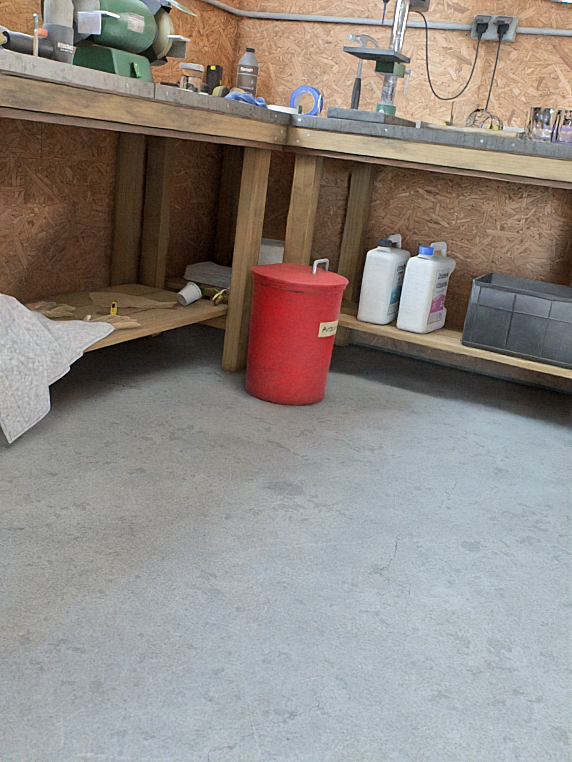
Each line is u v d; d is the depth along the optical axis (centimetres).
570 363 239.8
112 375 247.3
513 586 152.2
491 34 273.0
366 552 157.8
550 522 182.9
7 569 135.7
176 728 104.7
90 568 139.3
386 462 205.9
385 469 201.2
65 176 250.0
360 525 168.9
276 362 236.2
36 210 242.0
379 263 263.2
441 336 263.7
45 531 149.7
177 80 291.7
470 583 151.2
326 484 187.4
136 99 178.1
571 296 263.3
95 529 152.8
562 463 222.3
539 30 268.6
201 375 259.4
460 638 133.1
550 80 272.8
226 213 333.8
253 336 240.5
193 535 155.4
